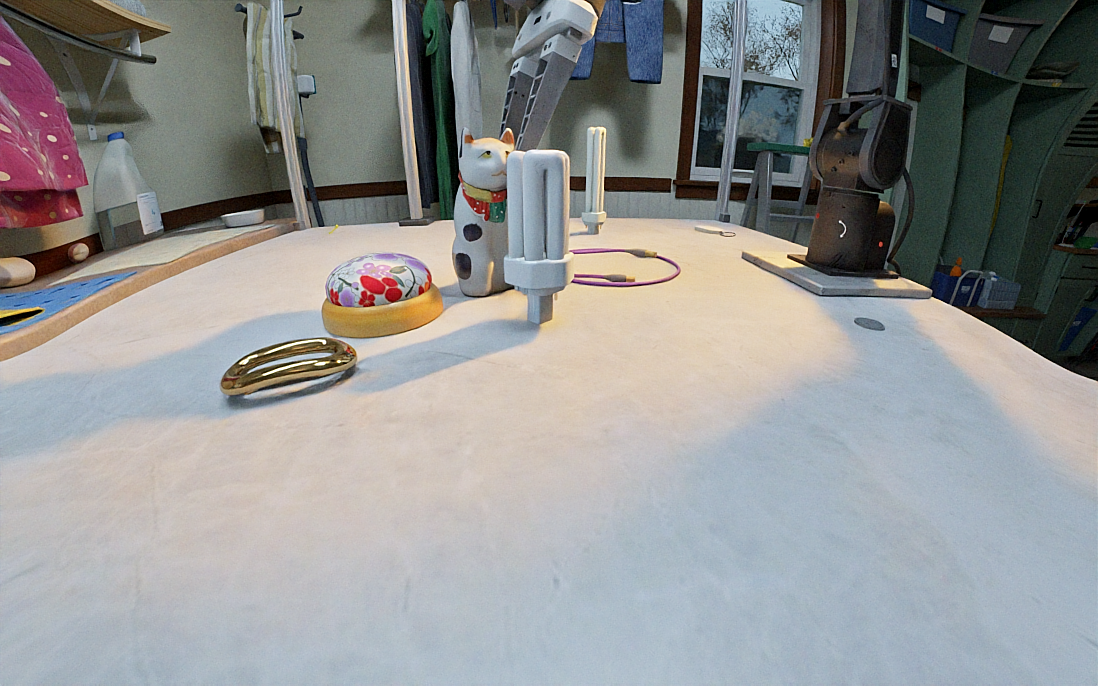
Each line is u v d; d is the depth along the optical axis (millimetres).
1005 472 120
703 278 381
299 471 138
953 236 1807
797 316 286
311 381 199
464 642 86
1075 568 79
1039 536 89
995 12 1238
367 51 1388
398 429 163
